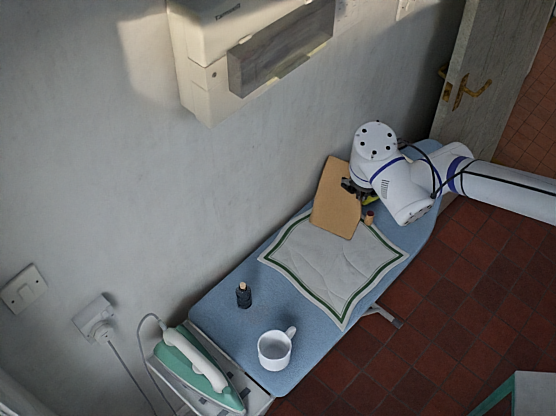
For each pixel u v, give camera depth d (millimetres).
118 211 1052
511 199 1064
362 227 1606
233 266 1608
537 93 3273
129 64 854
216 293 1480
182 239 1300
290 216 1717
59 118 804
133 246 1159
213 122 970
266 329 1421
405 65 1730
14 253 884
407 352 2301
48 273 986
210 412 1314
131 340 1388
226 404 1290
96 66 802
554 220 973
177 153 1094
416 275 2520
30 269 925
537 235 2649
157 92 946
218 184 1284
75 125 839
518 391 1376
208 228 1366
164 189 1130
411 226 1610
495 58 1900
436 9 1664
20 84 709
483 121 2342
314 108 1428
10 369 1044
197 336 1434
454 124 2035
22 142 771
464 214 2721
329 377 2239
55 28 701
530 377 1398
